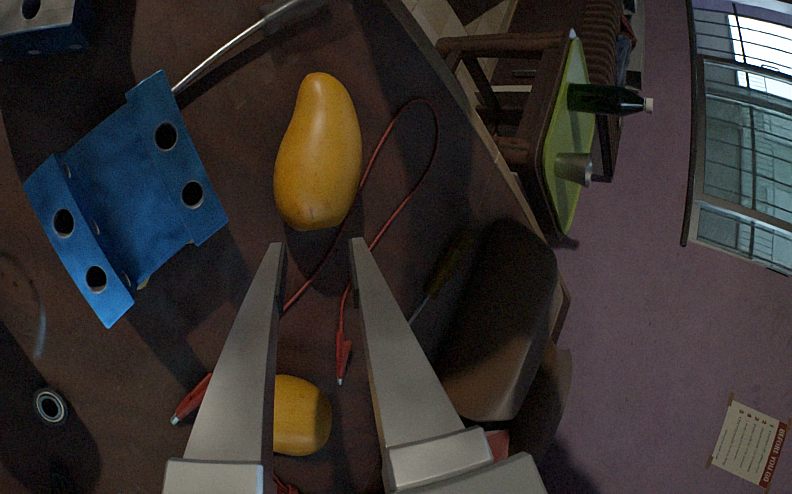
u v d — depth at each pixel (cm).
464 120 39.1
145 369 18.3
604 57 81.1
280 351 27.6
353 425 37.2
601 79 80.1
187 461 5.9
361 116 28.2
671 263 88.3
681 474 62.6
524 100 106.4
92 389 14.8
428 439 7.7
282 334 27.4
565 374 79.6
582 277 112.5
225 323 23.1
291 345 28.3
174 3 14.4
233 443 6.8
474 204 44.9
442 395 8.9
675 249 88.3
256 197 23.0
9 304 9.2
